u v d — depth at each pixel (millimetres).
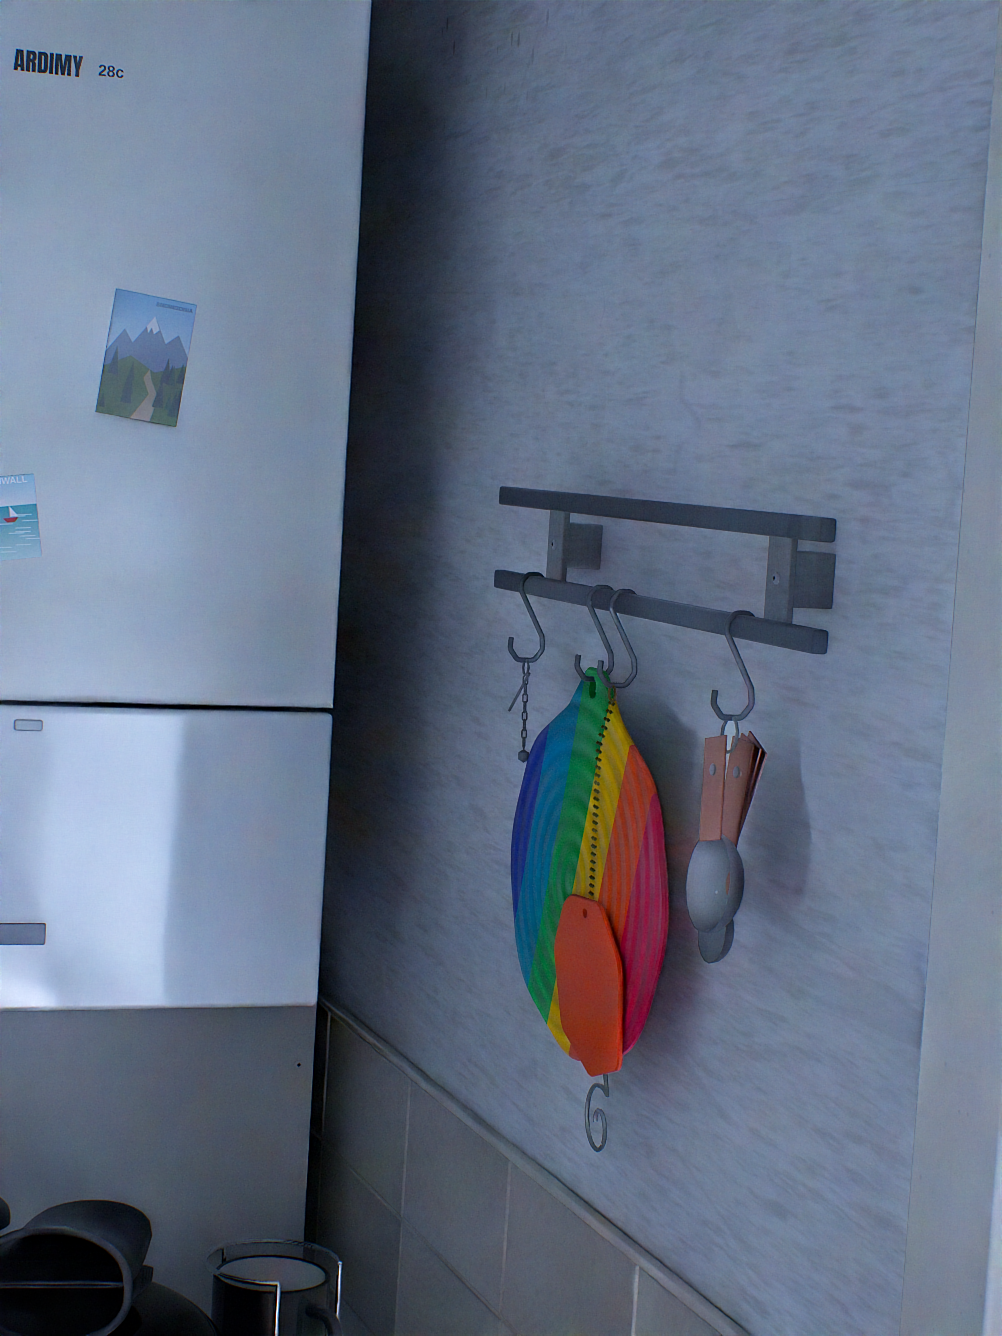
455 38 1730
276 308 1619
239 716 1638
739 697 1279
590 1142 1361
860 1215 1145
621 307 1439
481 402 1659
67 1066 1822
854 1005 1156
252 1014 1865
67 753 1602
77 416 1583
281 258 1617
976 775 1023
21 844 1598
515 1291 1532
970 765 1028
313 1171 1950
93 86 1566
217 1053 1859
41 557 1584
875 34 1163
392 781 1816
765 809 1248
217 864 1643
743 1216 1258
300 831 1659
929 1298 1046
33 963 1608
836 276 1193
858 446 1168
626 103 1441
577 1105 1468
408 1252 1728
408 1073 1734
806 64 1229
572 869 1399
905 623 1122
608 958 1333
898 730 1125
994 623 1013
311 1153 1956
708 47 1337
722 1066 1286
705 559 1323
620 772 1339
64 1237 1618
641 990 1305
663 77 1392
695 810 1326
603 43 1476
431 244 1766
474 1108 1634
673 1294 1315
